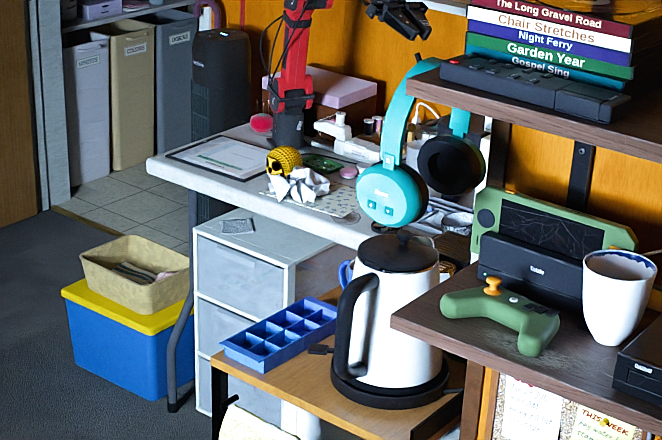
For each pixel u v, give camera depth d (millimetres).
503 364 1192
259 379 1688
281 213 2443
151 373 2988
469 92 1119
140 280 3101
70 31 4135
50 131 4095
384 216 1267
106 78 4338
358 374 1604
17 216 4032
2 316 3427
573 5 1123
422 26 2231
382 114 2977
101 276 3022
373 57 2938
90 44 4218
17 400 3010
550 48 1125
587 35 1095
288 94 2698
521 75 1113
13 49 3803
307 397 1648
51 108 4067
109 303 3030
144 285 2921
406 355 1606
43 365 3180
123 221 4108
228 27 3228
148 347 2948
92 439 2864
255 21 3155
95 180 4458
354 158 2715
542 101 1082
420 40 2828
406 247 1612
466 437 1586
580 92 1069
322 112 2799
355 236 2330
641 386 1112
